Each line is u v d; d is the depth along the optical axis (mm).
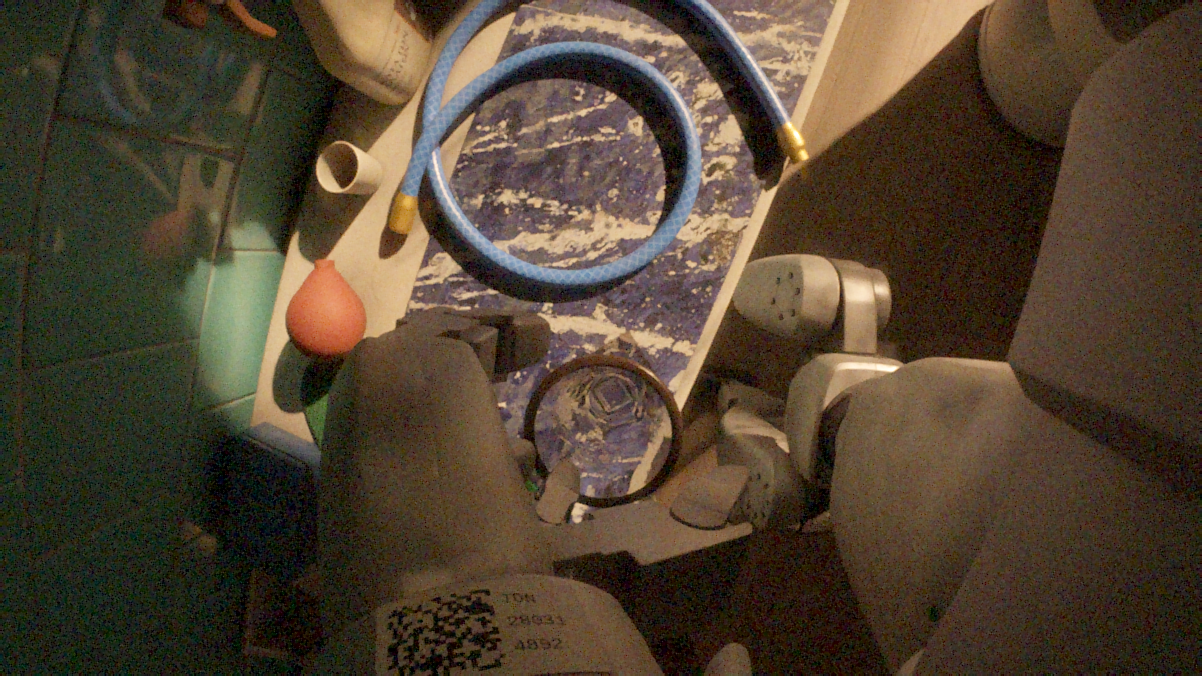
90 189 227
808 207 1132
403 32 329
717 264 387
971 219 1090
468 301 412
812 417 465
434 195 387
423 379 100
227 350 407
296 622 609
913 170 1087
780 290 538
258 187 368
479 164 391
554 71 372
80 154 213
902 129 1072
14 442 223
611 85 370
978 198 1078
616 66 360
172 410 361
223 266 366
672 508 122
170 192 286
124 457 321
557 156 384
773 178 373
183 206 302
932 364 279
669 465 273
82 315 251
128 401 311
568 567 98
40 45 164
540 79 374
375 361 103
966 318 1134
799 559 1291
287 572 435
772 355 1204
